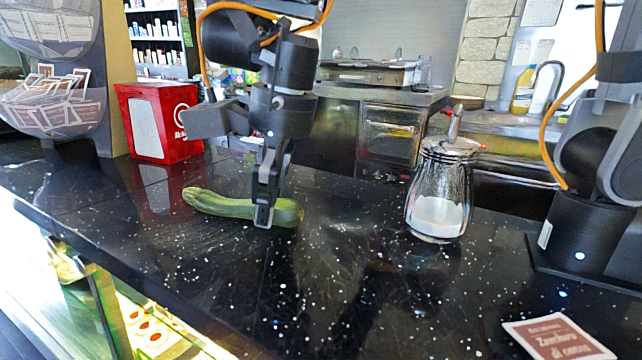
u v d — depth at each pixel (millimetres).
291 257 341
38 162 598
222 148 726
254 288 294
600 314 280
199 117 322
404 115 1533
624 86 268
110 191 487
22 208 462
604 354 238
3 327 1325
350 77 1685
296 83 306
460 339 248
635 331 264
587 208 304
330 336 247
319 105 1778
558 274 326
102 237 367
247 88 2480
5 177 526
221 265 325
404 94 1509
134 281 326
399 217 436
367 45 2075
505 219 440
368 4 1989
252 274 313
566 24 1527
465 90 1853
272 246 360
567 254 326
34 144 707
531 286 310
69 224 392
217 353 708
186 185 517
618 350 245
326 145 1841
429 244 374
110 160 622
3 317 1373
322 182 548
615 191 277
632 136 260
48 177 531
